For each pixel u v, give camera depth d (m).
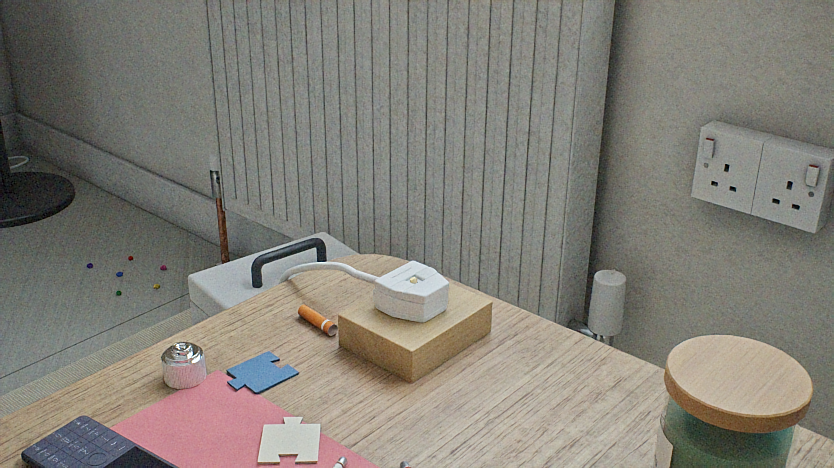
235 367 0.717
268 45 1.406
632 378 0.712
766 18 0.982
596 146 1.133
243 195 1.575
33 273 1.736
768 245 1.066
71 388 0.695
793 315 1.074
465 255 1.271
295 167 1.454
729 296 1.123
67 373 1.432
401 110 1.258
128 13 1.804
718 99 1.049
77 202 2.026
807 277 1.047
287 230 1.529
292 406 0.678
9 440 0.639
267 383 0.699
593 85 1.083
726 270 1.114
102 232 1.894
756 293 1.097
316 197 1.449
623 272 1.217
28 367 1.459
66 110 2.108
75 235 1.881
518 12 1.081
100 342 1.526
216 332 0.767
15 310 1.615
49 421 0.659
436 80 1.198
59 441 0.626
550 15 1.050
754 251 1.081
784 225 1.045
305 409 0.675
